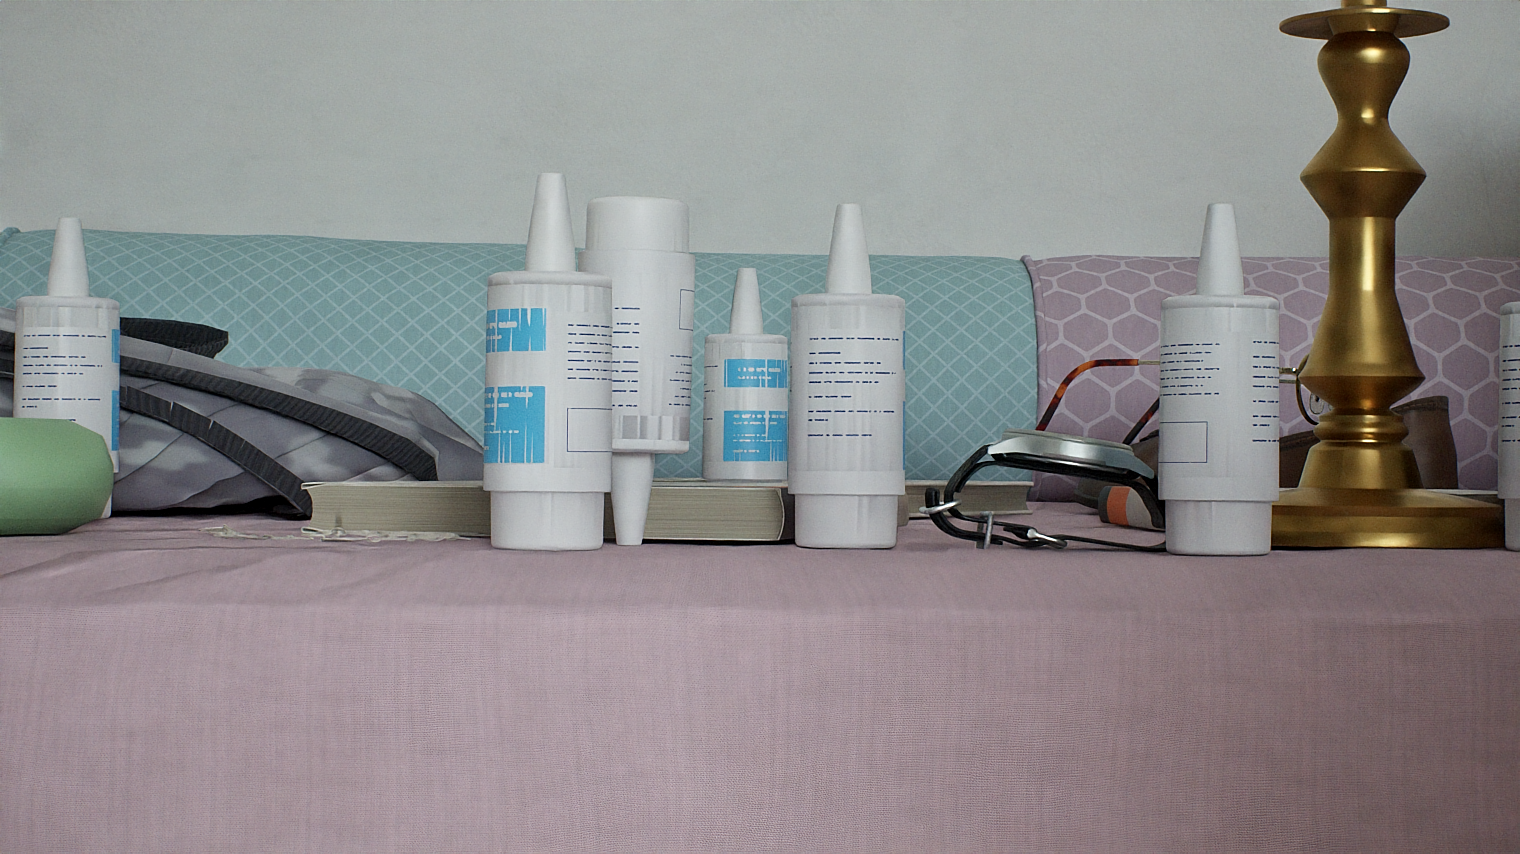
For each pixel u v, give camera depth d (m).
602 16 1.575
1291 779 0.584
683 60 1.577
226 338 1.137
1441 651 0.589
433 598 0.587
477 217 1.569
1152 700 0.583
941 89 1.584
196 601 0.581
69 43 1.560
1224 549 0.714
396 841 0.575
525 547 0.667
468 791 0.576
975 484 1.164
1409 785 0.585
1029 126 1.585
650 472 0.738
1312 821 0.584
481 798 0.576
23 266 1.389
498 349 0.670
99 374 0.844
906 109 1.582
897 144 1.582
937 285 1.417
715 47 1.578
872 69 1.582
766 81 1.579
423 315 1.388
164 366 0.947
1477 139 1.598
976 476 1.408
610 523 0.774
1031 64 1.586
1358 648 0.589
